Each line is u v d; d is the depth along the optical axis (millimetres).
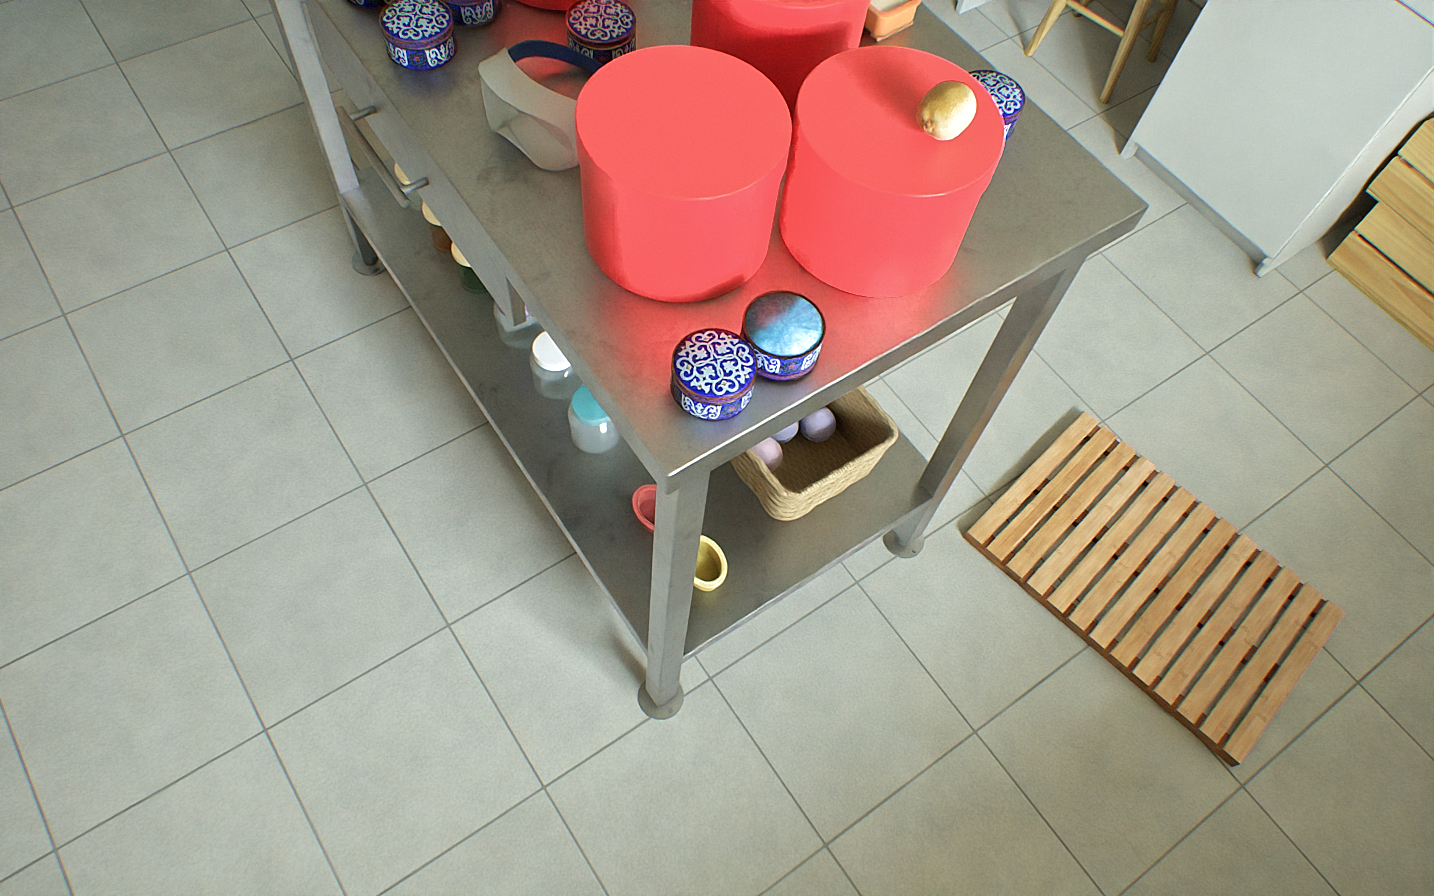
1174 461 2009
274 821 1549
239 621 1697
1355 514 1982
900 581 1832
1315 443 2059
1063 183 1113
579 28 1116
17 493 1778
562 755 1632
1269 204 2143
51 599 1690
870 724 1698
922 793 1649
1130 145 2392
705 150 889
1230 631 1817
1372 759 1739
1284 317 2219
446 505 1833
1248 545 1896
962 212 939
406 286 1794
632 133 892
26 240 2047
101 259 2039
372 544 1785
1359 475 2028
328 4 1160
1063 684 1761
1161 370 2119
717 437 917
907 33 1218
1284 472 2017
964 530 1894
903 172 896
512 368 1727
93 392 1889
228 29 2396
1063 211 1092
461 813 1576
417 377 1962
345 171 1853
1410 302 2191
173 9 2414
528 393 1705
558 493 1617
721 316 985
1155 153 2321
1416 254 2132
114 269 2030
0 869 1486
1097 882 1603
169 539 1759
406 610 1730
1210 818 1667
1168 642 1785
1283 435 2062
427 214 1761
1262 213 2167
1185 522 1909
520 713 1660
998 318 2152
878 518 1641
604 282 994
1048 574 1832
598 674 1703
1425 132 2002
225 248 2078
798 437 1698
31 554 1725
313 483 1833
